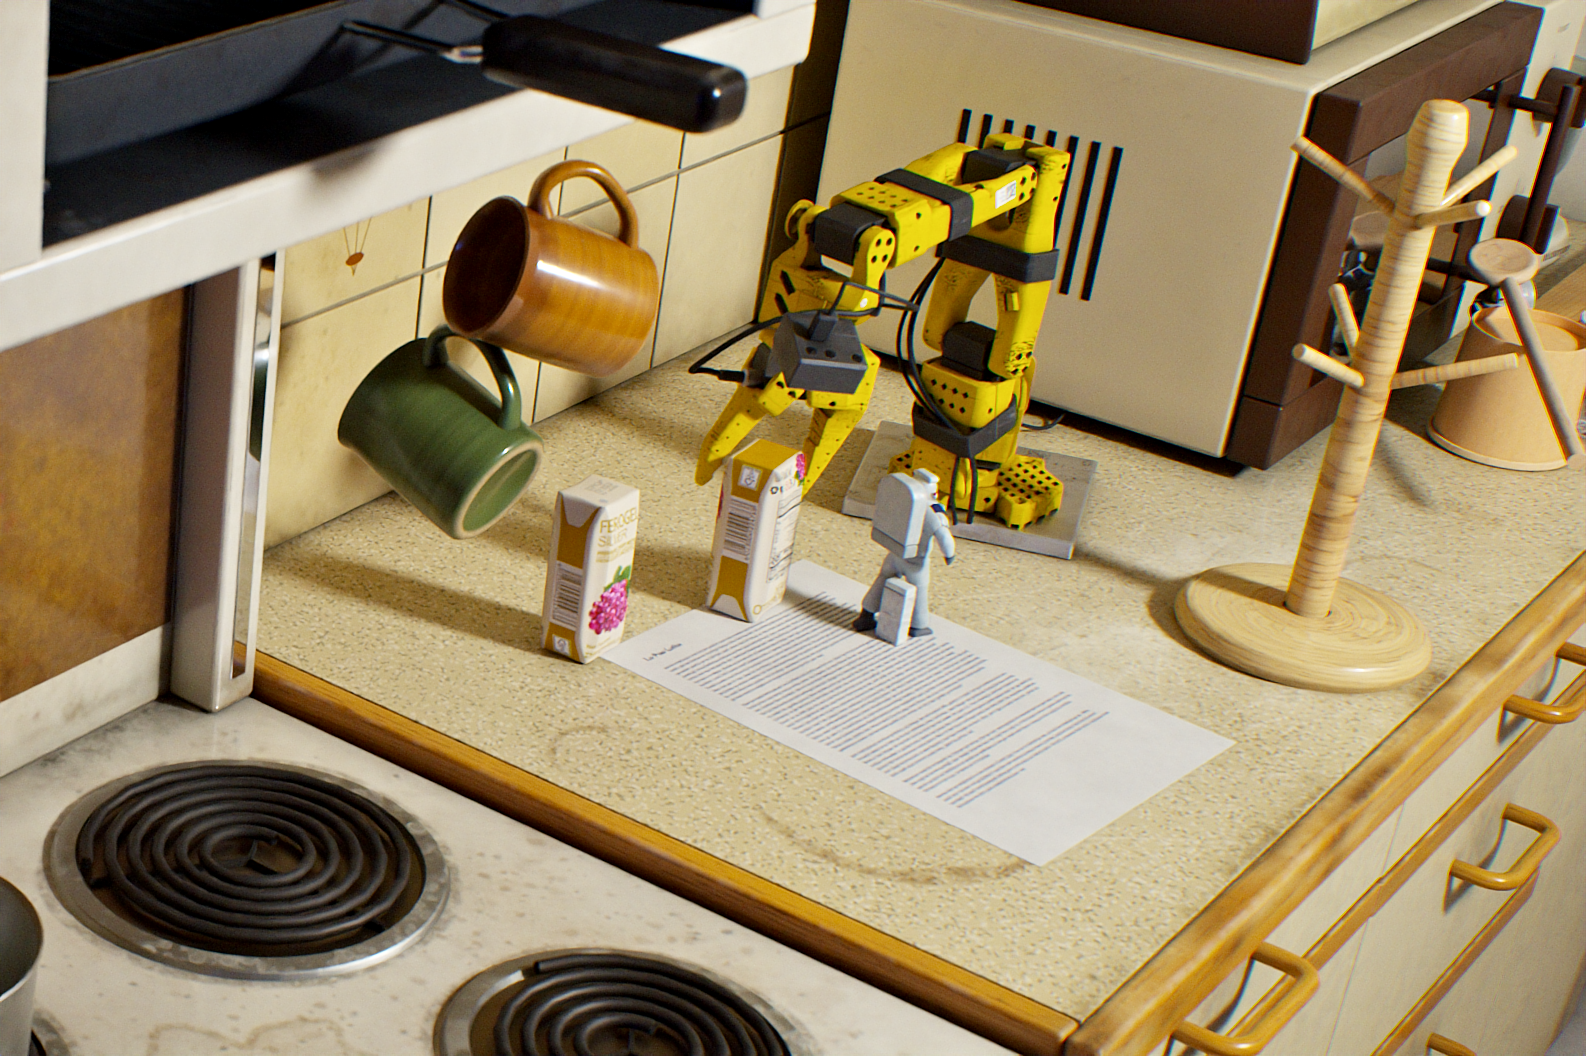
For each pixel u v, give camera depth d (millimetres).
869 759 1540
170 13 1004
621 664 1627
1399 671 1634
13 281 883
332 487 1769
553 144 1097
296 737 1567
